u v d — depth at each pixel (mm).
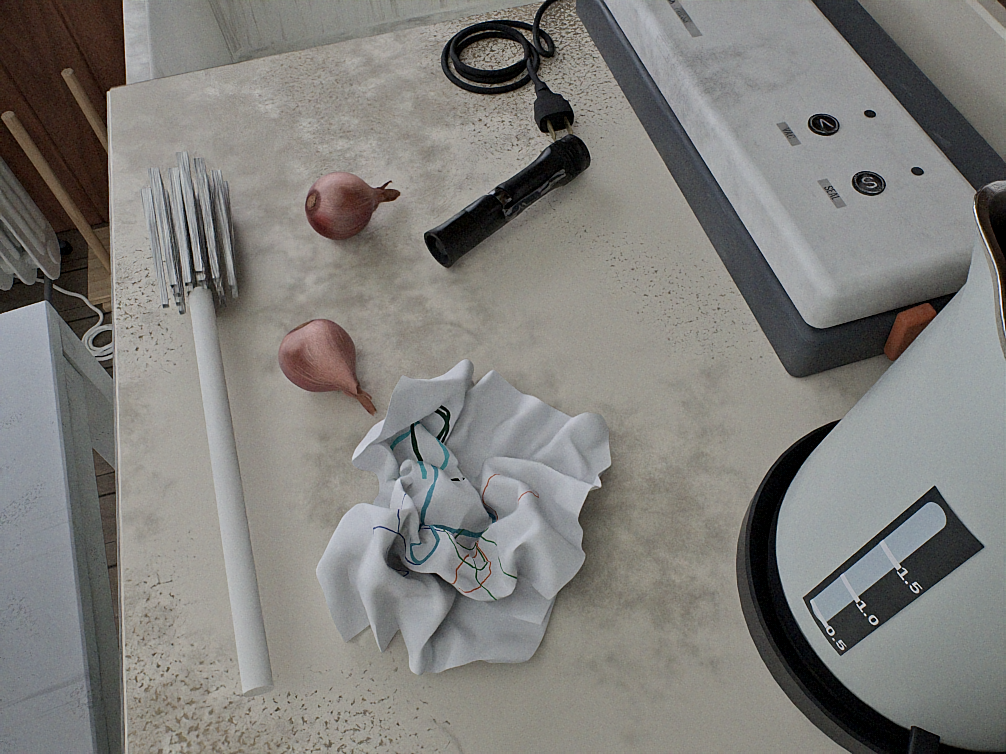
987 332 238
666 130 543
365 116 604
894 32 583
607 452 431
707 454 445
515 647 379
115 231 549
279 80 629
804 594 350
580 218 542
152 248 504
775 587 380
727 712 374
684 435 452
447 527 398
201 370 451
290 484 444
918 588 280
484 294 510
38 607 431
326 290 516
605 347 485
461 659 374
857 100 477
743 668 384
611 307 501
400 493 383
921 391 269
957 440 247
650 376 473
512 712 377
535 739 371
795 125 467
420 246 533
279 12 1200
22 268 1558
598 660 389
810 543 342
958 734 321
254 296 515
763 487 409
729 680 382
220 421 432
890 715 338
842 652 335
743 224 482
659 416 459
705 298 503
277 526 431
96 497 513
